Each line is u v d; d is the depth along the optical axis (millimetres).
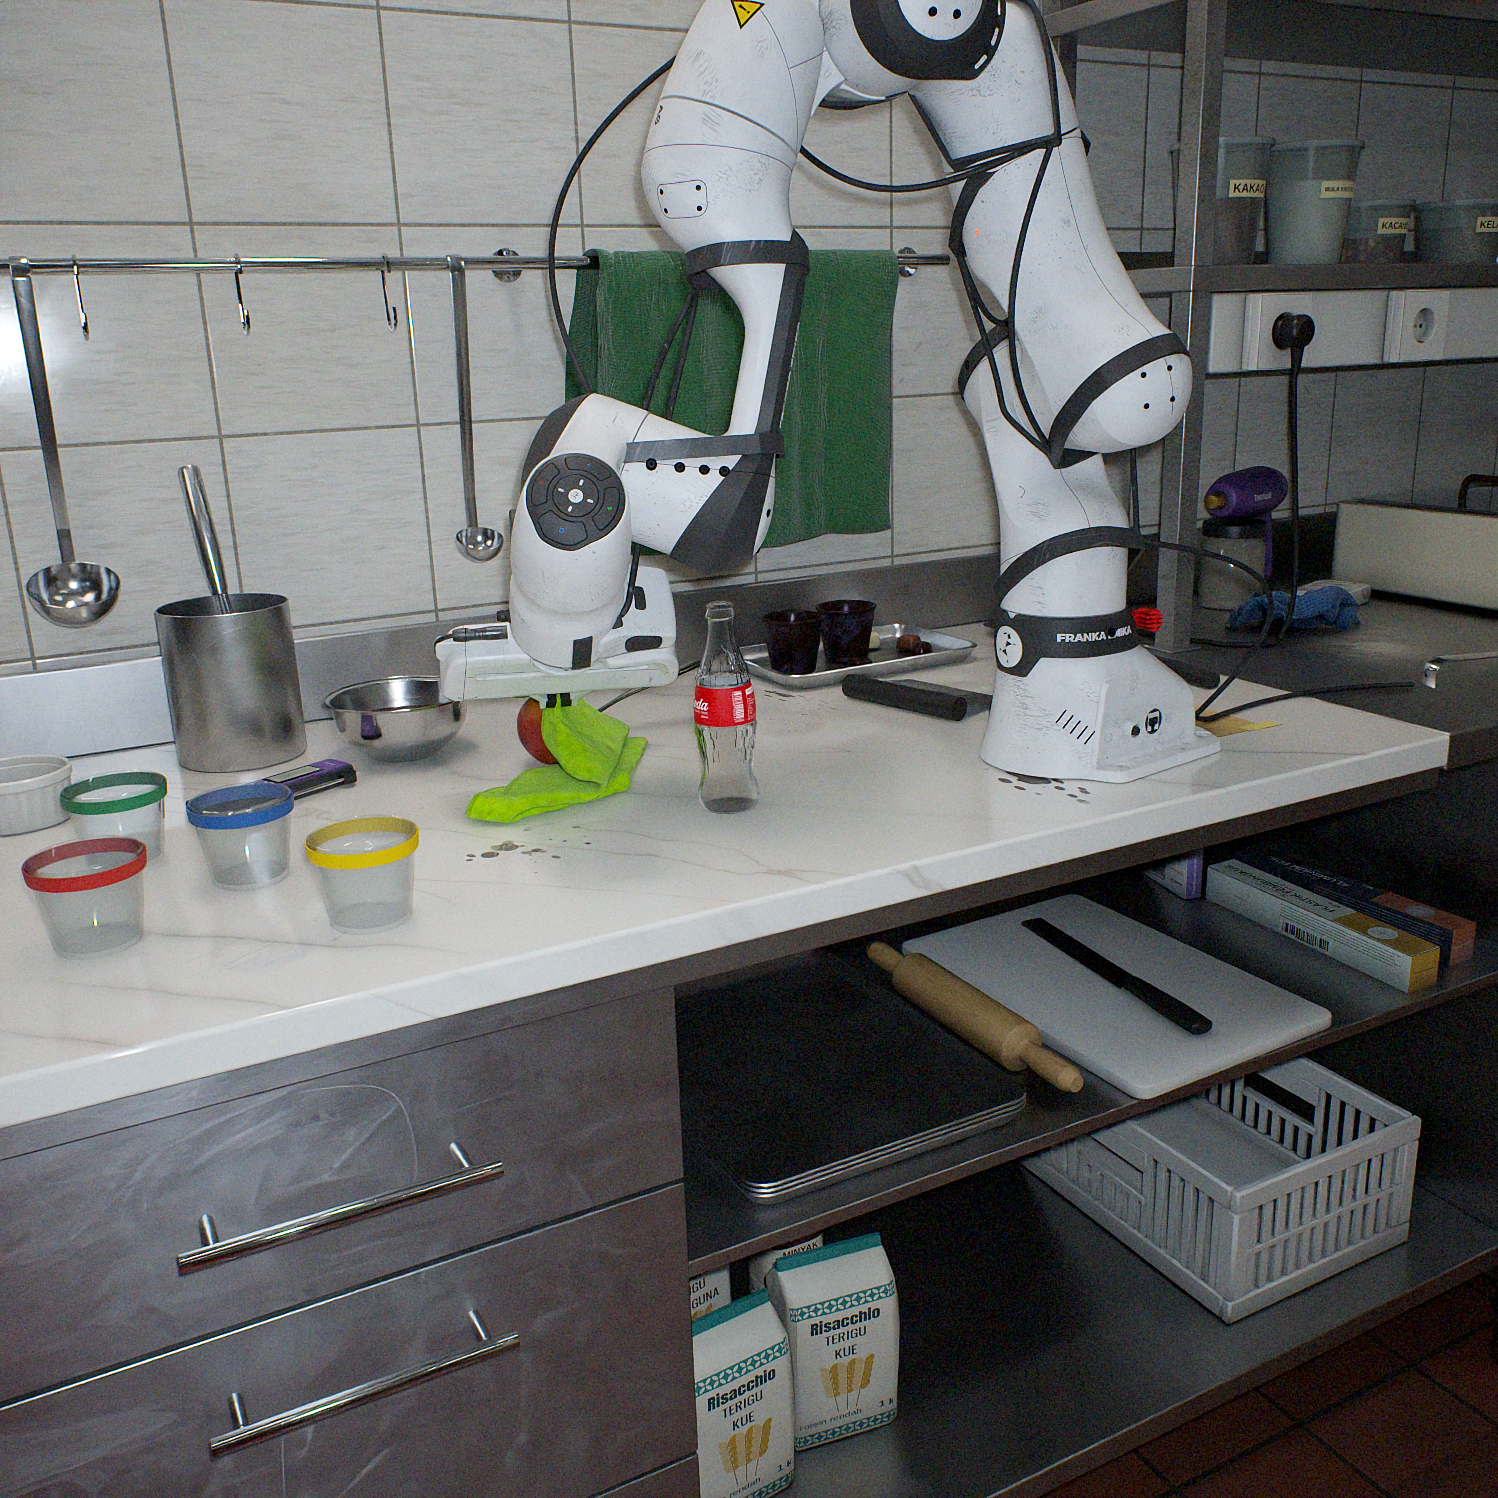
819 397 1640
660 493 1030
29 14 1239
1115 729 1225
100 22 1265
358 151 1392
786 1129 1292
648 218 1548
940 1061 1402
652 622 1108
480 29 1419
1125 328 1081
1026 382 1153
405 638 1513
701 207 1004
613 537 971
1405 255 2080
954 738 1356
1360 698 1451
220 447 1397
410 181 1422
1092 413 1093
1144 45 1745
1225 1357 1518
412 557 1514
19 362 1298
